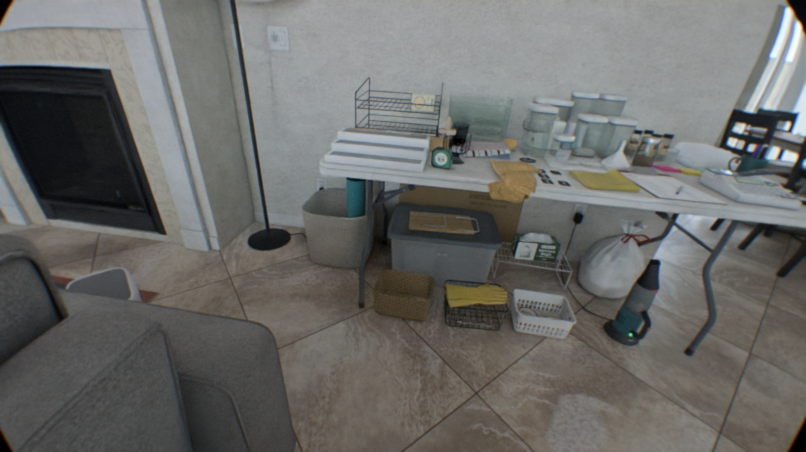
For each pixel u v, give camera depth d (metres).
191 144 1.608
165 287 1.580
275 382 0.664
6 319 0.333
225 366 0.539
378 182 1.982
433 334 1.414
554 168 1.265
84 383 0.317
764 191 1.037
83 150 1.695
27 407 0.285
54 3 1.348
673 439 1.052
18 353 0.326
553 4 1.434
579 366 1.298
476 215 1.818
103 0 1.315
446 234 1.597
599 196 1.050
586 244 1.965
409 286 1.614
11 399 0.283
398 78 1.683
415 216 1.733
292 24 1.635
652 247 1.908
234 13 1.444
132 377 0.360
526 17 1.472
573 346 1.393
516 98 1.641
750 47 1.394
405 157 1.176
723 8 1.347
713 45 1.413
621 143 1.333
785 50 3.338
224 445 0.586
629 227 1.584
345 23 1.597
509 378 1.232
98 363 0.335
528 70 1.573
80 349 0.339
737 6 1.335
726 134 2.526
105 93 1.515
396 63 1.650
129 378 0.356
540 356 1.335
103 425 0.336
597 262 1.636
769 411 1.153
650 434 1.063
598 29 1.451
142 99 1.495
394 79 1.688
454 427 1.051
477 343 1.381
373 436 1.011
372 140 1.241
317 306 1.530
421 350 1.331
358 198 1.771
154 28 1.367
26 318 0.353
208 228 1.851
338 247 1.745
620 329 1.426
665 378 1.267
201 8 1.537
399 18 1.552
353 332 1.398
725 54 1.421
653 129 1.610
